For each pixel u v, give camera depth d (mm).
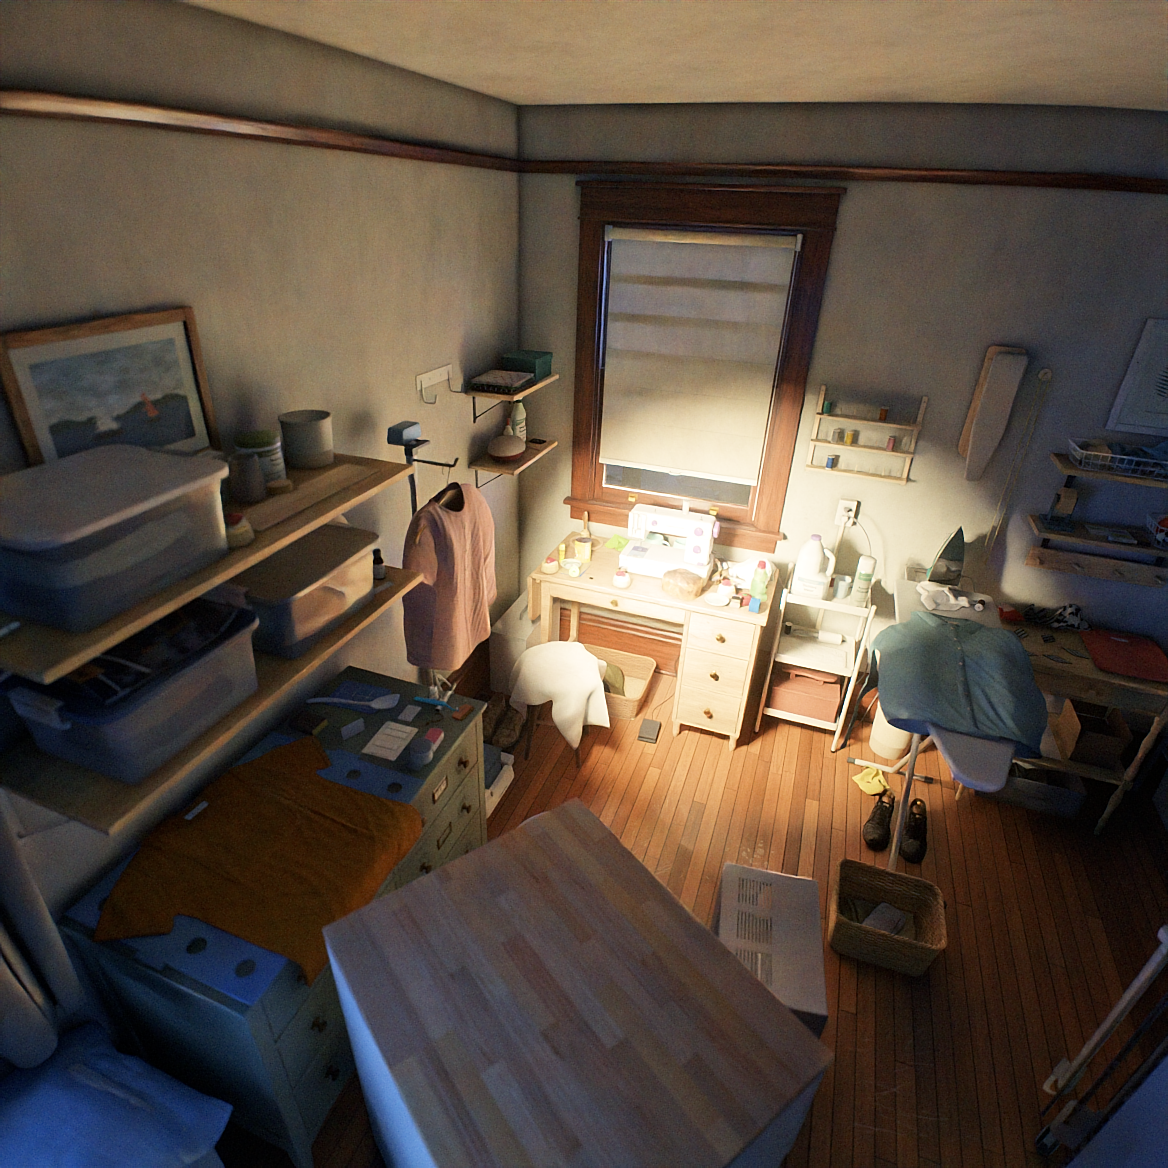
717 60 1851
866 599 2928
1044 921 2499
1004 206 2397
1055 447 2674
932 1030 2151
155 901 1567
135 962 1451
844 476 3011
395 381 2399
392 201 2180
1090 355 2501
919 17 1363
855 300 2694
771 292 2802
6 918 1315
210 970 1435
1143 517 2671
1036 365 2576
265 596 1572
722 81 2144
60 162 1252
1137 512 2671
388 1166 1750
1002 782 1865
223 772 1985
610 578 3139
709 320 2934
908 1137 1889
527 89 2414
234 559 1402
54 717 1210
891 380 2776
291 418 1913
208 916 1541
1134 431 2542
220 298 1652
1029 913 2528
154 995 1561
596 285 2999
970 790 3078
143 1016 1662
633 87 2308
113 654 1304
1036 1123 1918
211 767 1936
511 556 3702
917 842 2748
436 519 2216
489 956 1360
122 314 1430
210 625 1425
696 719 3237
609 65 1969
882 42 1578
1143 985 1420
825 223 2595
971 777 1878
